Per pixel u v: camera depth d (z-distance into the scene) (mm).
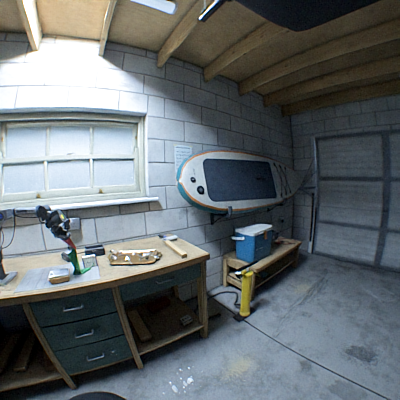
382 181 1851
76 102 1087
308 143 2819
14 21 532
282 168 2611
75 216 1177
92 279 777
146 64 1389
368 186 2043
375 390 477
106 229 1334
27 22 511
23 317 850
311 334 1155
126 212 1433
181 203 1756
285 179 2600
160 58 1379
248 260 1858
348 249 2342
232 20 1034
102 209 1308
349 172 2279
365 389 513
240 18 1004
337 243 2509
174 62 1560
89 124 1303
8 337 690
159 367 964
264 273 2038
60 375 594
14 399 390
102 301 802
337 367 755
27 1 407
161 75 1498
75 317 702
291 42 1219
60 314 652
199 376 900
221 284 2179
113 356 816
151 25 1043
